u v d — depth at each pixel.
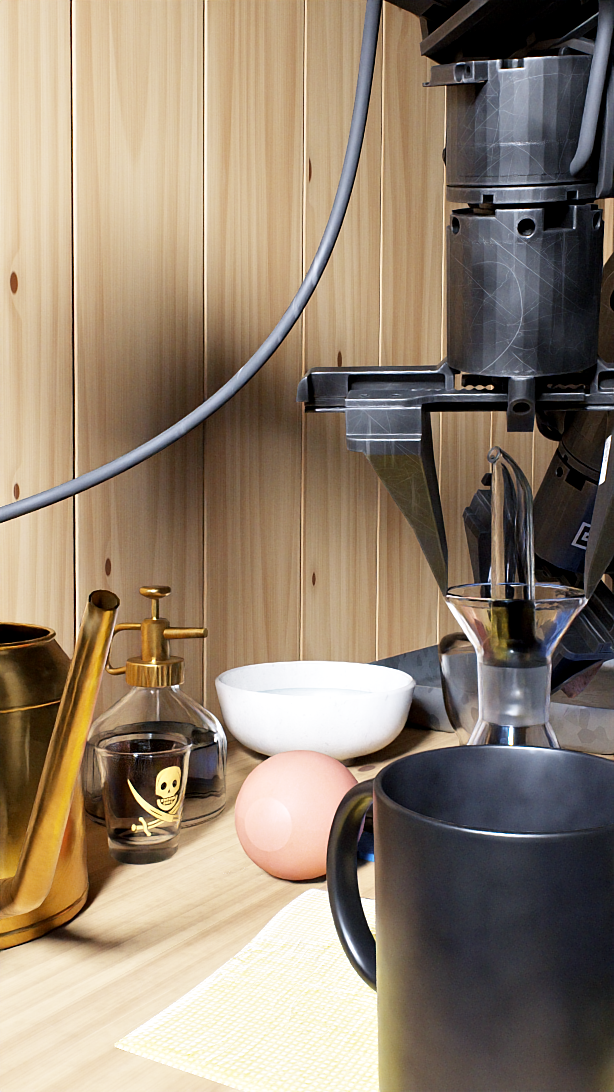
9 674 0.424
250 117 0.825
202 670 0.801
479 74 0.349
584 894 0.270
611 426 0.425
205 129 0.782
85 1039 0.354
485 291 0.376
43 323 0.656
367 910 0.456
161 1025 0.360
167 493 0.760
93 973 0.402
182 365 0.768
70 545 0.682
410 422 0.399
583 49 0.354
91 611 0.273
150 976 0.399
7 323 0.633
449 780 0.343
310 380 0.418
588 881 0.270
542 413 0.613
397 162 1.023
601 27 0.338
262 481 0.856
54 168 0.659
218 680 0.703
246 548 0.842
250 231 0.831
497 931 0.271
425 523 0.419
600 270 0.384
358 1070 0.333
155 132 0.735
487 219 0.367
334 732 0.656
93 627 0.276
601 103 0.346
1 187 0.625
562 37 0.362
